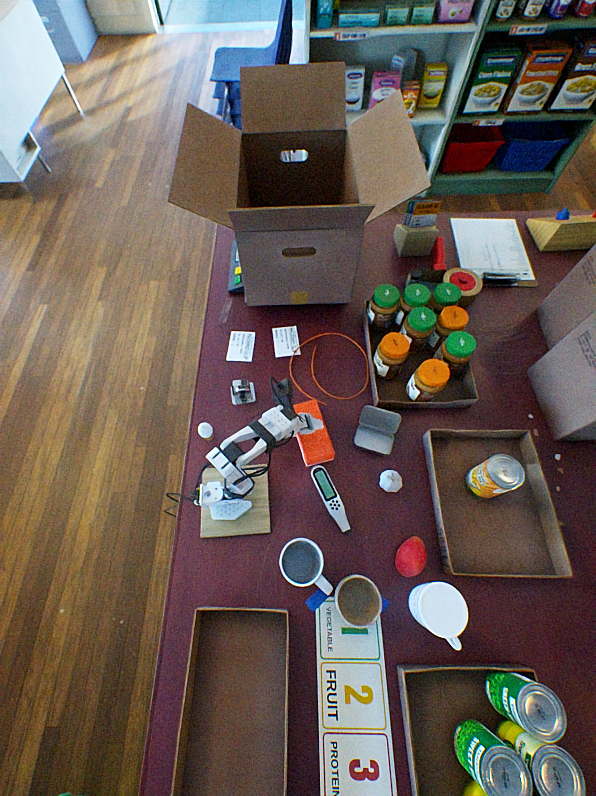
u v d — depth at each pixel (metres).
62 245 2.344
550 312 0.973
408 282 1.046
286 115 0.960
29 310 2.102
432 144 2.253
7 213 2.507
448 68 2.011
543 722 0.550
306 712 0.649
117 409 1.794
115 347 1.965
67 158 2.786
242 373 0.974
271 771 0.613
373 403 0.923
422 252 1.141
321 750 0.625
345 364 0.978
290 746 0.629
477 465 0.840
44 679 1.308
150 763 0.624
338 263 0.889
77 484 1.629
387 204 0.769
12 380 1.888
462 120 2.039
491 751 0.537
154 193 2.561
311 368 0.975
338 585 0.691
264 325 1.045
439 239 1.122
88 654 1.338
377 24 1.703
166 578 1.446
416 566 0.705
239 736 0.634
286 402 0.747
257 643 0.695
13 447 1.718
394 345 0.857
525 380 0.940
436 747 0.621
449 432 0.848
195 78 3.304
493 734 0.586
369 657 0.682
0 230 2.428
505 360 0.969
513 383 0.937
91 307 2.099
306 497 0.821
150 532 1.527
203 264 2.231
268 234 0.807
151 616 1.388
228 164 0.882
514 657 0.677
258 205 1.166
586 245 1.126
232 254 1.161
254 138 0.986
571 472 0.829
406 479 0.833
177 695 0.665
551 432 0.866
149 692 1.282
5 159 2.274
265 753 0.623
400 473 0.840
